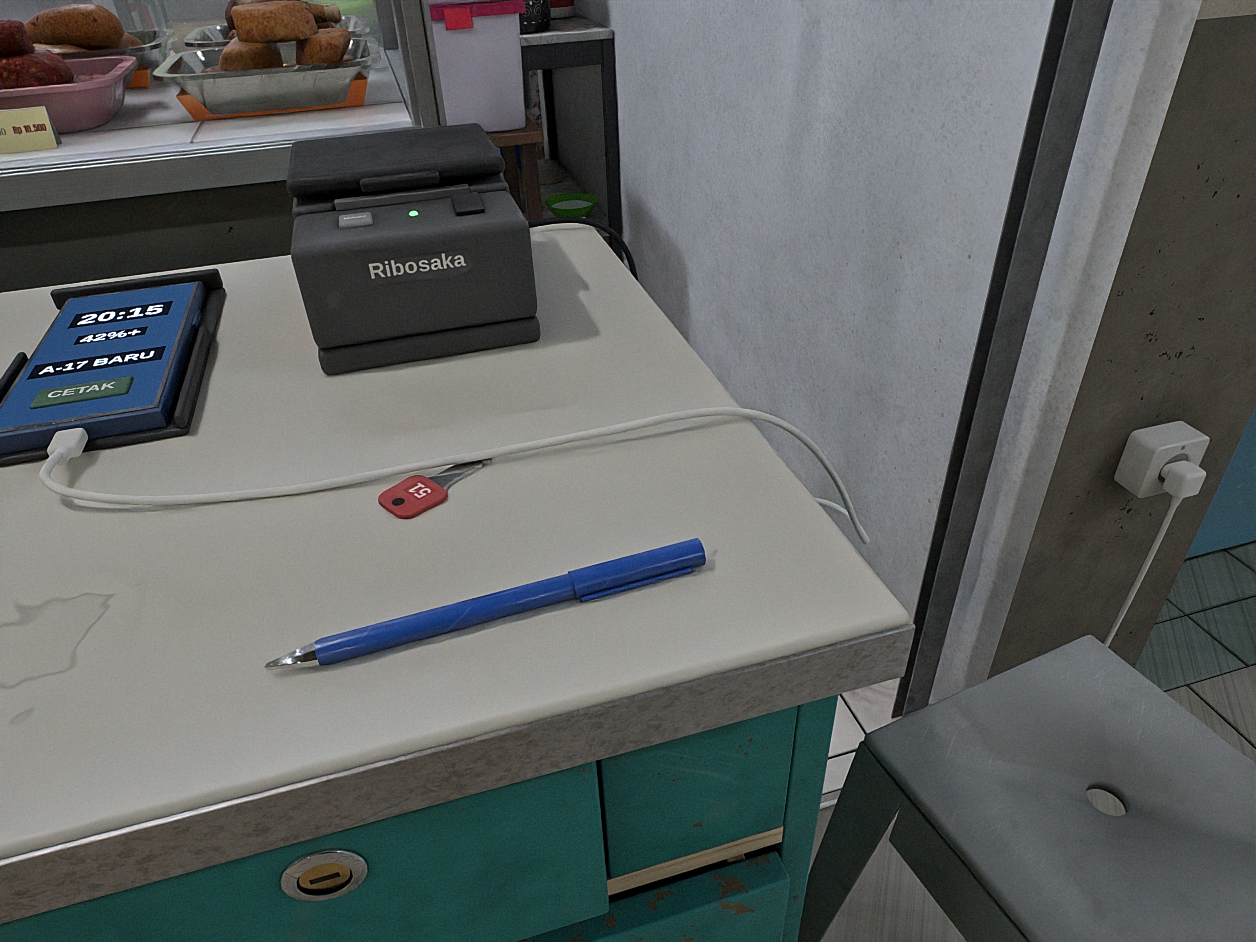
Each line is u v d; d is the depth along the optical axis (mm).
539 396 394
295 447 365
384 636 261
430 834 276
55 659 267
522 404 389
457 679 254
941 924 1024
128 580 297
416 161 439
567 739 250
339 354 412
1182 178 762
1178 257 814
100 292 489
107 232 676
